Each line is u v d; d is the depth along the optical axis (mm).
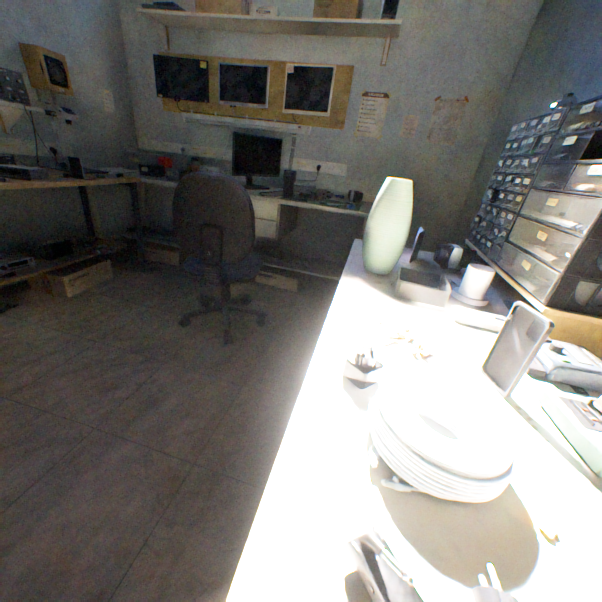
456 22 1984
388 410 370
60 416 1217
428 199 2443
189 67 2368
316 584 257
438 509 325
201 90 2423
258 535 283
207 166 2551
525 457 400
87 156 2458
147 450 1125
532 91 1673
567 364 540
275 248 2988
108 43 2450
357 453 375
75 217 2469
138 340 1718
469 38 1998
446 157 2291
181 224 1473
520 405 490
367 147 2406
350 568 269
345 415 429
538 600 270
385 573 251
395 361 561
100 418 1227
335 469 352
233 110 2542
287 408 1392
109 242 2460
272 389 1494
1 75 1679
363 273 980
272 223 2168
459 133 2210
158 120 2768
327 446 379
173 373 1511
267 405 1395
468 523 316
